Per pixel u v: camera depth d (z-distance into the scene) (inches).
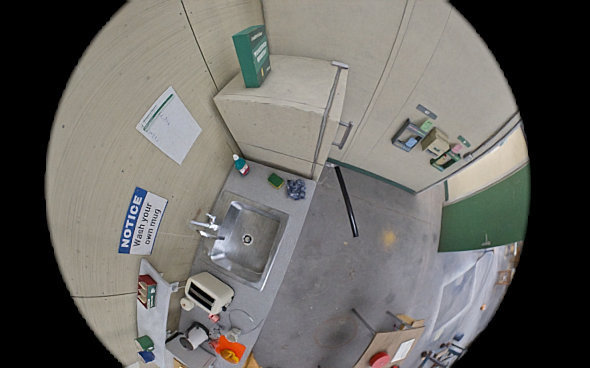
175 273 24.92
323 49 27.74
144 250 16.09
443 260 52.43
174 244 24.41
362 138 54.16
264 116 23.81
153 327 10.12
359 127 49.41
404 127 37.26
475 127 17.21
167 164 19.34
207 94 22.04
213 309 21.48
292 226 34.79
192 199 28.24
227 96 22.26
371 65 26.40
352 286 56.88
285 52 31.89
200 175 28.93
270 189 38.28
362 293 54.84
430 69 16.83
